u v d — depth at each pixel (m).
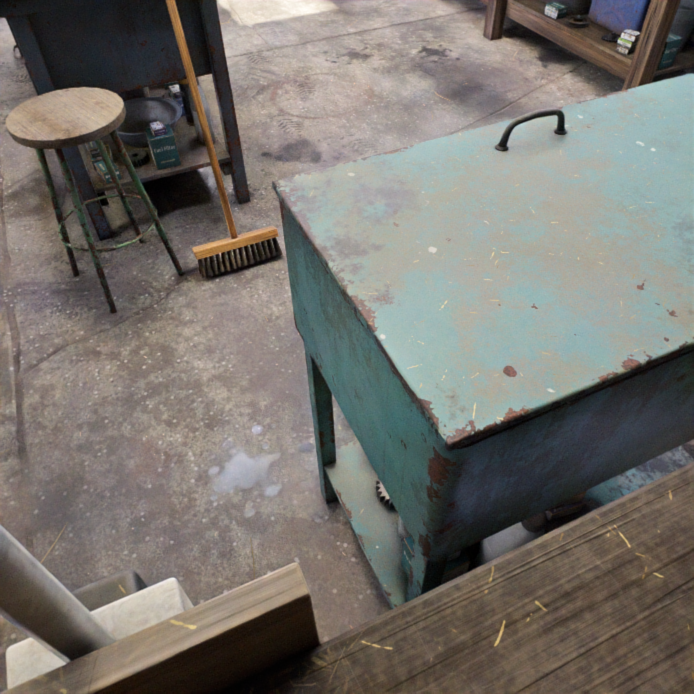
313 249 0.751
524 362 0.602
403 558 1.143
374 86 3.080
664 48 2.571
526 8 3.215
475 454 0.574
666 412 0.729
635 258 0.710
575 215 0.771
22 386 1.757
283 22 3.732
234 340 1.863
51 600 0.219
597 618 0.312
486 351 0.613
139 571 1.369
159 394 1.723
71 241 2.231
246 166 2.569
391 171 0.853
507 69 3.187
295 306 0.979
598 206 0.784
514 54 3.319
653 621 0.310
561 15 3.076
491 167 0.855
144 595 0.298
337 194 0.816
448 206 0.791
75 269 2.068
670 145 0.886
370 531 1.229
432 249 0.730
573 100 2.925
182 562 1.382
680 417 0.766
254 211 2.338
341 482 1.308
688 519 0.348
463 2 3.910
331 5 3.925
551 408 0.576
